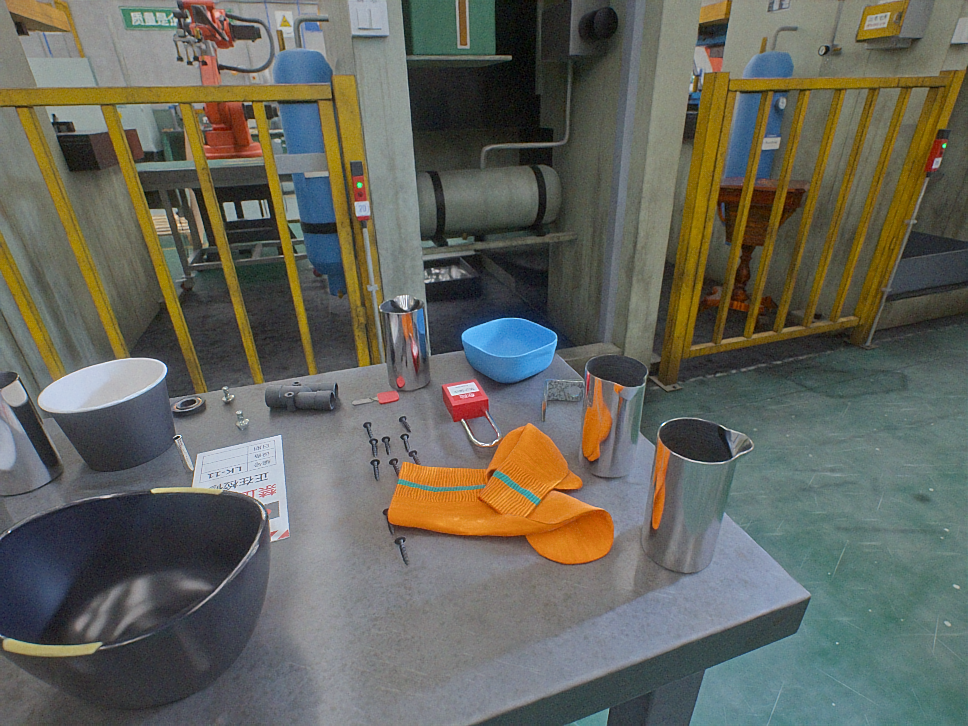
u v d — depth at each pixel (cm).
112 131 126.1
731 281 212.0
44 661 22.9
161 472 45.6
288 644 30.6
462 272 373.0
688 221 192.6
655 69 172.4
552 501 39.2
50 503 42.3
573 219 245.2
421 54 160.3
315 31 957.9
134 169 131.7
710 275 356.9
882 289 241.7
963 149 289.1
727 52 311.5
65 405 46.4
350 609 32.7
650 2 169.3
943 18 206.9
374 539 37.9
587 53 195.2
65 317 211.1
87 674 23.6
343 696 27.9
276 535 38.4
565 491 42.1
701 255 200.4
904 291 273.3
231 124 381.3
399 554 36.6
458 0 156.7
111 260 266.4
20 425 41.9
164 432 47.8
